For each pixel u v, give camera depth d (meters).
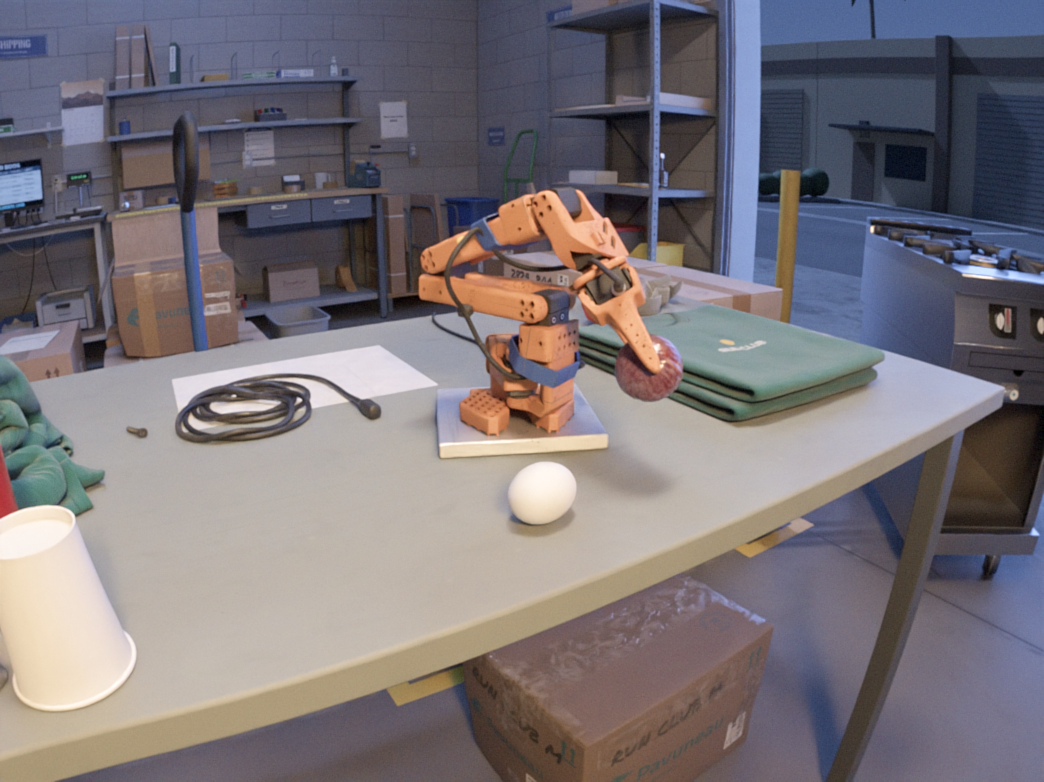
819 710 1.280
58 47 3.591
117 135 3.961
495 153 5.299
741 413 0.677
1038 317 1.398
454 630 0.390
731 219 3.425
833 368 0.738
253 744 1.197
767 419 0.702
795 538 1.956
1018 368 1.431
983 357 1.446
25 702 0.289
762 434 0.664
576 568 0.450
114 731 0.288
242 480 0.568
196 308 1.452
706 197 3.543
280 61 4.476
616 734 0.920
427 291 0.646
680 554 0.482
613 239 0.578
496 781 1.151
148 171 3.992
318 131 4.791
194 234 1.409
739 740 1.197
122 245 2.394
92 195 4.032
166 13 3.921
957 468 1.964
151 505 0.517
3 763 0.258
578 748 0.901
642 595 1.236
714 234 3.508
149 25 3.884
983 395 0.768
